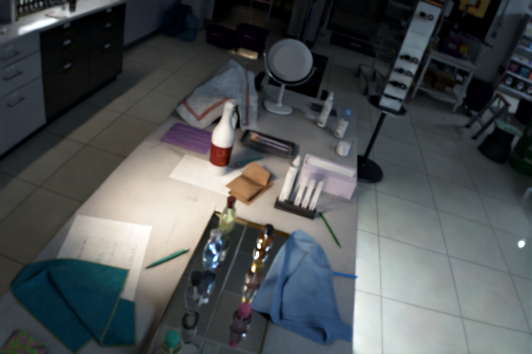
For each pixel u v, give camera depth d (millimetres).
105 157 2827
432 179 3781
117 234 1095
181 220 1210
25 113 2536
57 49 2669
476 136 5000
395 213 3144
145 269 1023
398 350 2058
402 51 2853
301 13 6318
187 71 4485
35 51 2428
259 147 1635
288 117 1985
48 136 2857
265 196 1412
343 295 1117
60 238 1025
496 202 3741
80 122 3118
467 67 5229
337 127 1907
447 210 3379
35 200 2295
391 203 3249
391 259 2674
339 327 1016
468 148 4706
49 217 2219
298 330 983
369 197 3242
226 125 1327
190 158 1489
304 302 1047
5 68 2190
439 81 5634
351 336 1002
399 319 2246
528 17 6958
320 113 2123
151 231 1140
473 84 5759
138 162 1392
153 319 908
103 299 904
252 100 1863
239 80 1899
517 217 3604
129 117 3363
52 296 873
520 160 4467
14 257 1919
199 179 1398
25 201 2264
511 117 6526
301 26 6006
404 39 2803
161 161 1431
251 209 1335
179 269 1054
